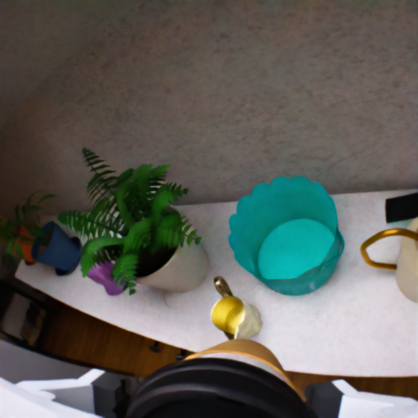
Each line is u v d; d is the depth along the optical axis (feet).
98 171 2.469
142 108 1.656
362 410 0.193
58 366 2.663
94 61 1.377
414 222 1.059
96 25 1.123
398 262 1.162
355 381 2.685
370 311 1.261
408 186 1.585
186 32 1.140
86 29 1.133
